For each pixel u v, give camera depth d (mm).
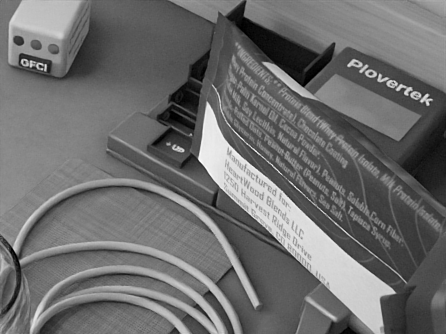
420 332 257
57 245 691
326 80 744
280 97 370
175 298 664
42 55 779
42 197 715
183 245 697
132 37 825
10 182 724
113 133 735
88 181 727
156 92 789
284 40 792
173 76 801
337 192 362
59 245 691
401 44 755
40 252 676
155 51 817
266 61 378
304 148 368
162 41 825
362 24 765
